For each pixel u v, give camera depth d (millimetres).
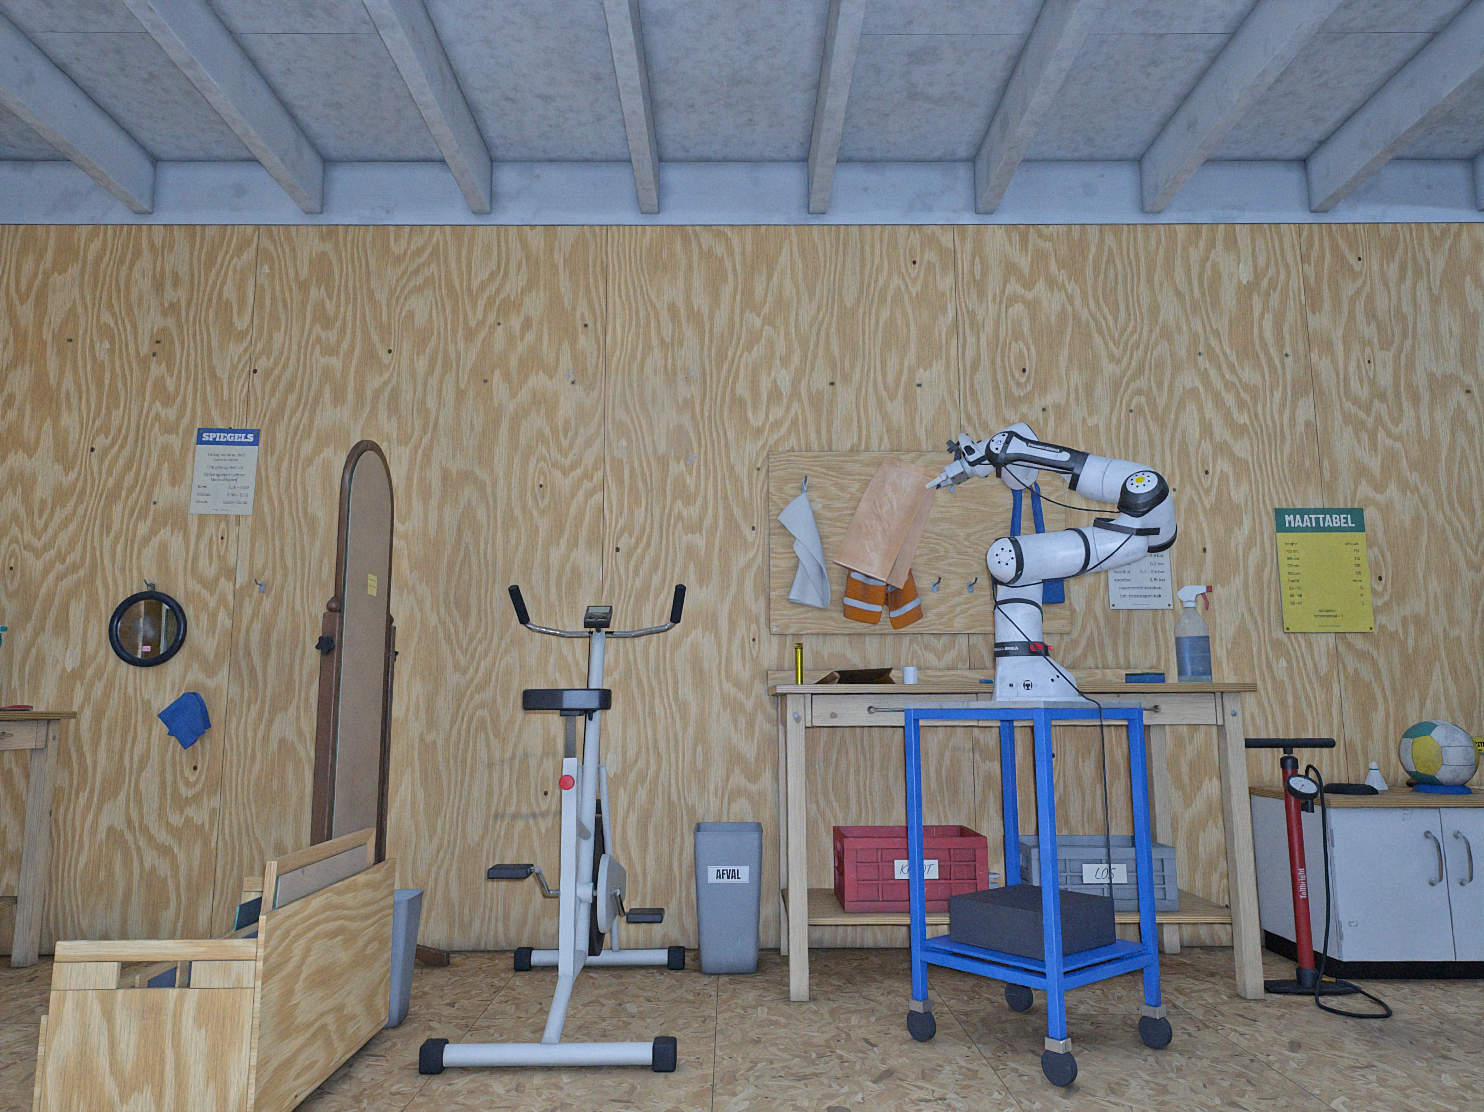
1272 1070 2171
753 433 3520
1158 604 3438
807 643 3415
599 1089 2073
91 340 3552
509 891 3292
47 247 3601
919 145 3562
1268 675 3410
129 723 3362
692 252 3615
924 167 3662
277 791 3333
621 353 3559
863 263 3614
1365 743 3380
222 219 3615
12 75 2917
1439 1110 1957
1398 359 3575
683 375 3549
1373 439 3532
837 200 3641
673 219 3626
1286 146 3585
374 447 3097
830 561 3445
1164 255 3625
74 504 3468
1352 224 3647
